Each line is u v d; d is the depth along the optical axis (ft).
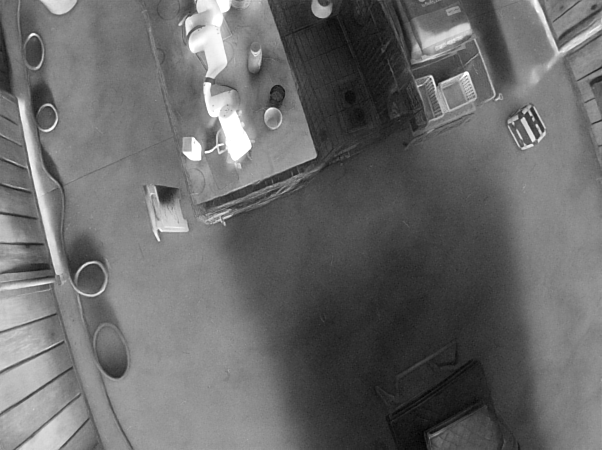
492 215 10.032
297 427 9.475
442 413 7.178
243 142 6.163
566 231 9.951
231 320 9.797
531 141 9.603
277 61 7.825
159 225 8.249
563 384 9.439
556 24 10.223
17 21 10.672
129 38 10.637
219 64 5.845
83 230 10.064
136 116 10.388
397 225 10.029
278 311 9.815
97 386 9.609
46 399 7.777
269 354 9.696
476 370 7.307
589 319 9.639
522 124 9.655
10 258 7.921
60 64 10.576
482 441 6.681
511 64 10.518
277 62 7.823
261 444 9.431
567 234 9.940
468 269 9.878
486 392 7.214
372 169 10.194
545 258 9.874
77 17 10.731
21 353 7.490
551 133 10.281
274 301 9.843
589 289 9.742
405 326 9.736
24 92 10.498
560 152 10.215
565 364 9.507
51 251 10.005
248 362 9.677
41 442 7.001
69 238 10.042
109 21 10.702
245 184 7.560
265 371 9.648
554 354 9.552
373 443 9.395
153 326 9.787
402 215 10.056
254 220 10.071
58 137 10.344
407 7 8.215
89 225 10.077
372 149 10.253
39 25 10.723
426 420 7.171
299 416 9.508
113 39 10.639
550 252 9.891
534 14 10.712
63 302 9.855
